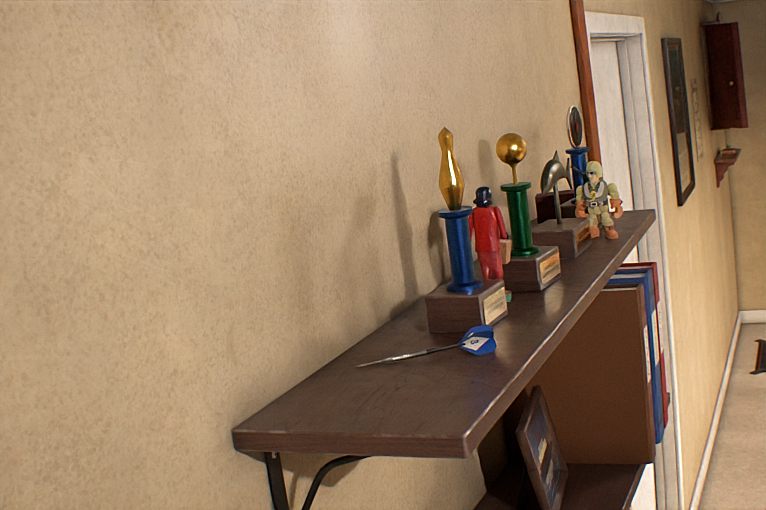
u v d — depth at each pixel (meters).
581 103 2.343
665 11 3.951
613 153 3.096
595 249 1.510
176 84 0.859
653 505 3.506
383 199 1.254
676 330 3.643
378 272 1.228
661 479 3.533
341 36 1.168
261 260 0.977
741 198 6.367
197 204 0.881
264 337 0.974
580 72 2.328
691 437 3.948
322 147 1.109
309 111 1.085
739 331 6.361
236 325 0.929
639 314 1.517
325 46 1.128
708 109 5.373
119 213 0.779
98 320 0.749
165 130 0.841
